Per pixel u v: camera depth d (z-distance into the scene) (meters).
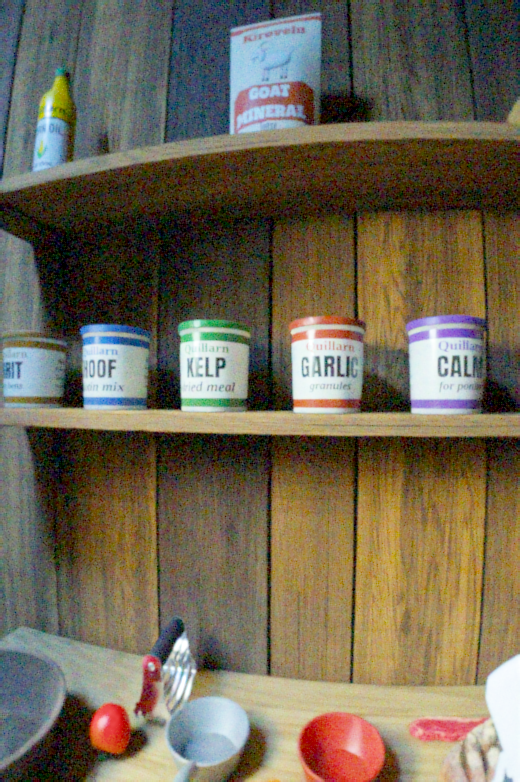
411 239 0.668
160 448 0.733
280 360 0.697
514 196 0.586
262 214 0.698
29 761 0.388
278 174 0.570
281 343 0.697
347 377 0.534
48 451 0.776
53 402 0.653
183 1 0.749
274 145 0.502
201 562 0.716
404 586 0.658
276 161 0.537
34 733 0.495
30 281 0.793
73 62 0.791
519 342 0.632
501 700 0.218
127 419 0.527
